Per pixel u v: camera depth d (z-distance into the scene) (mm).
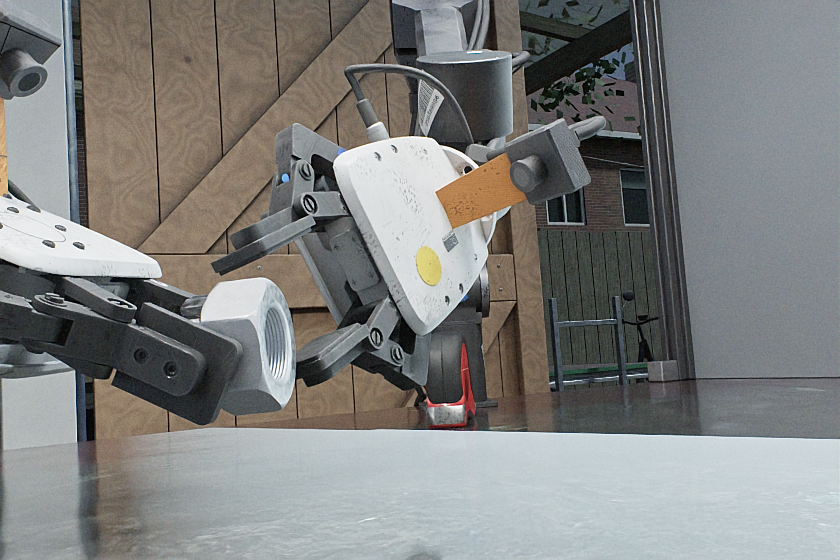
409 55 834
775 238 1013
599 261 6926
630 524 259
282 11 1612
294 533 281
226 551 261
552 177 428
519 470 388
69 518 346
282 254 1555
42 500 405
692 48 1121
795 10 986
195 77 1511
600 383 6784
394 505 320
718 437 462
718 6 1083
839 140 939
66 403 1347
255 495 369
